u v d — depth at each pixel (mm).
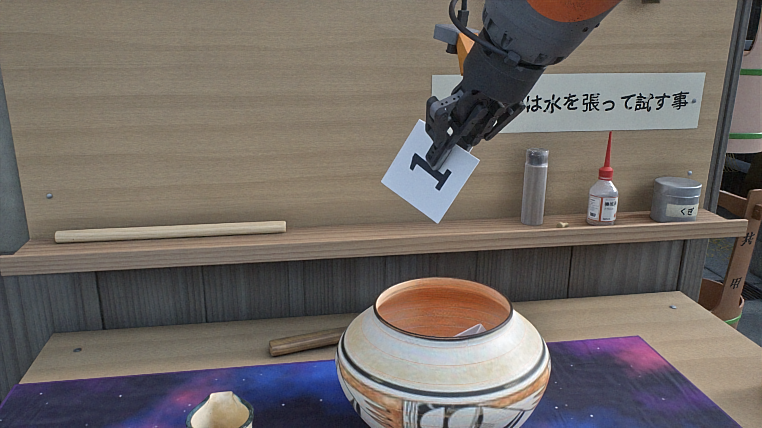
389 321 946
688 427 859
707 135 1160
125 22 947
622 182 1161
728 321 1533
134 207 1031
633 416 882
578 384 957
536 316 1173
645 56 1095
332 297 1177
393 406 713
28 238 1057
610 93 1104
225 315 1153
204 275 1124
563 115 1102
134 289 1111
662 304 1225
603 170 1079
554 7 538
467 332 864
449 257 1192
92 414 878
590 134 1122
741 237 1444
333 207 1086
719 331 1122
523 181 1129
